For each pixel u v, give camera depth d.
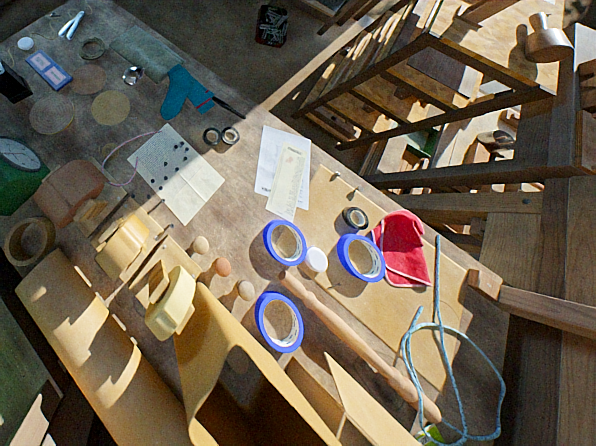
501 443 0.426
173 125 0.652
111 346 0.383
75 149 0.613
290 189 0.584
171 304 0.335
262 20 1.973
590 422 0.371
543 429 0.397
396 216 0.542
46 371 0.405
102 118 0.653
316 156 0.625
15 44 0.763
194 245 0.497
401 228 0.535
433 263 0.522
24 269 0.493
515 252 0.578
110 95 0.687
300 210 0.563
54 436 0.361
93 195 0.420
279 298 0.468
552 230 0.545
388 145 1.285
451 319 0.479
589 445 0.360
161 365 0.435
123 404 0.345
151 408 0.350
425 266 0.506
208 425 0.282
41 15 1.924
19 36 0.779
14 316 0.440
